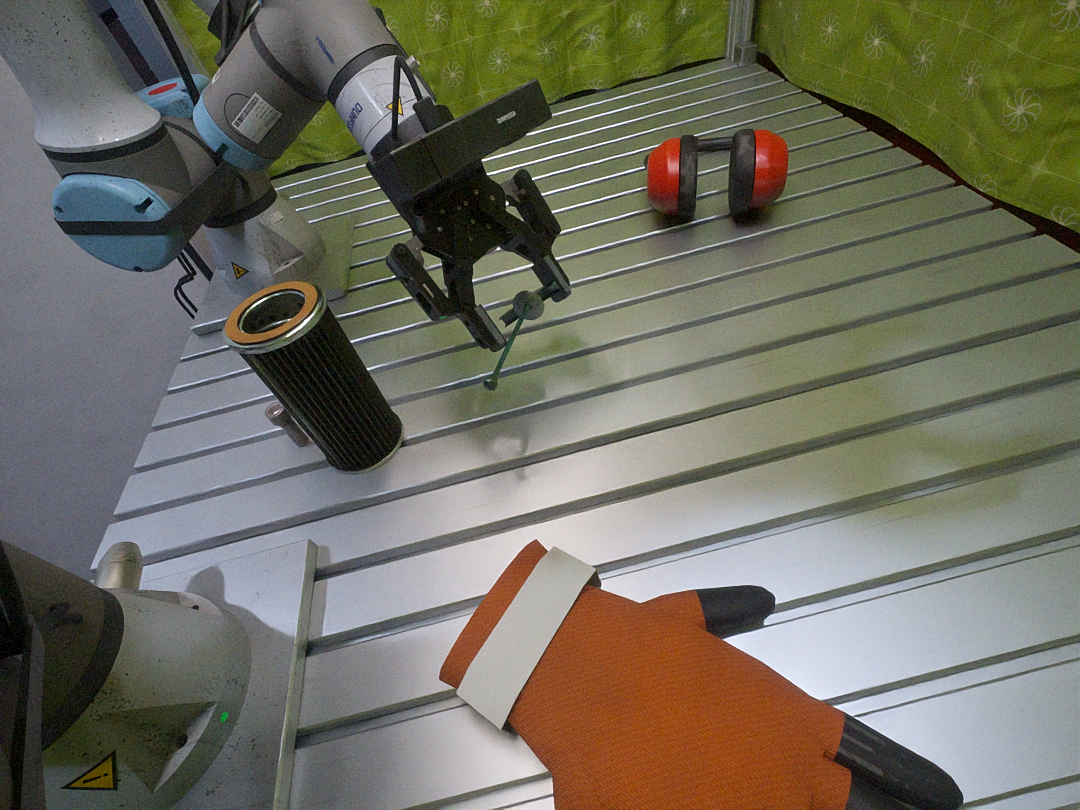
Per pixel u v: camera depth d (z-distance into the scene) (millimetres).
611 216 623
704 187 629
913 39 586
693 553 350
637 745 243
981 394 377
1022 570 297
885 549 318
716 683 255
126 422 1109
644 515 361
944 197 533
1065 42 426
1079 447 348
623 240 586
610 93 879
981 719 257
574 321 509
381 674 322
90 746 247
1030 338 401
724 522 347
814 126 679
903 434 366
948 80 553
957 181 668
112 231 436
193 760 282
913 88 601
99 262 907
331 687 323
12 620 179
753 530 347
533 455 414
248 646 334
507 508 384
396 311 574
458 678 280
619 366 459
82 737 245
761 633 300
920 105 596
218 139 394
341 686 322
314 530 402
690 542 344
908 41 593
